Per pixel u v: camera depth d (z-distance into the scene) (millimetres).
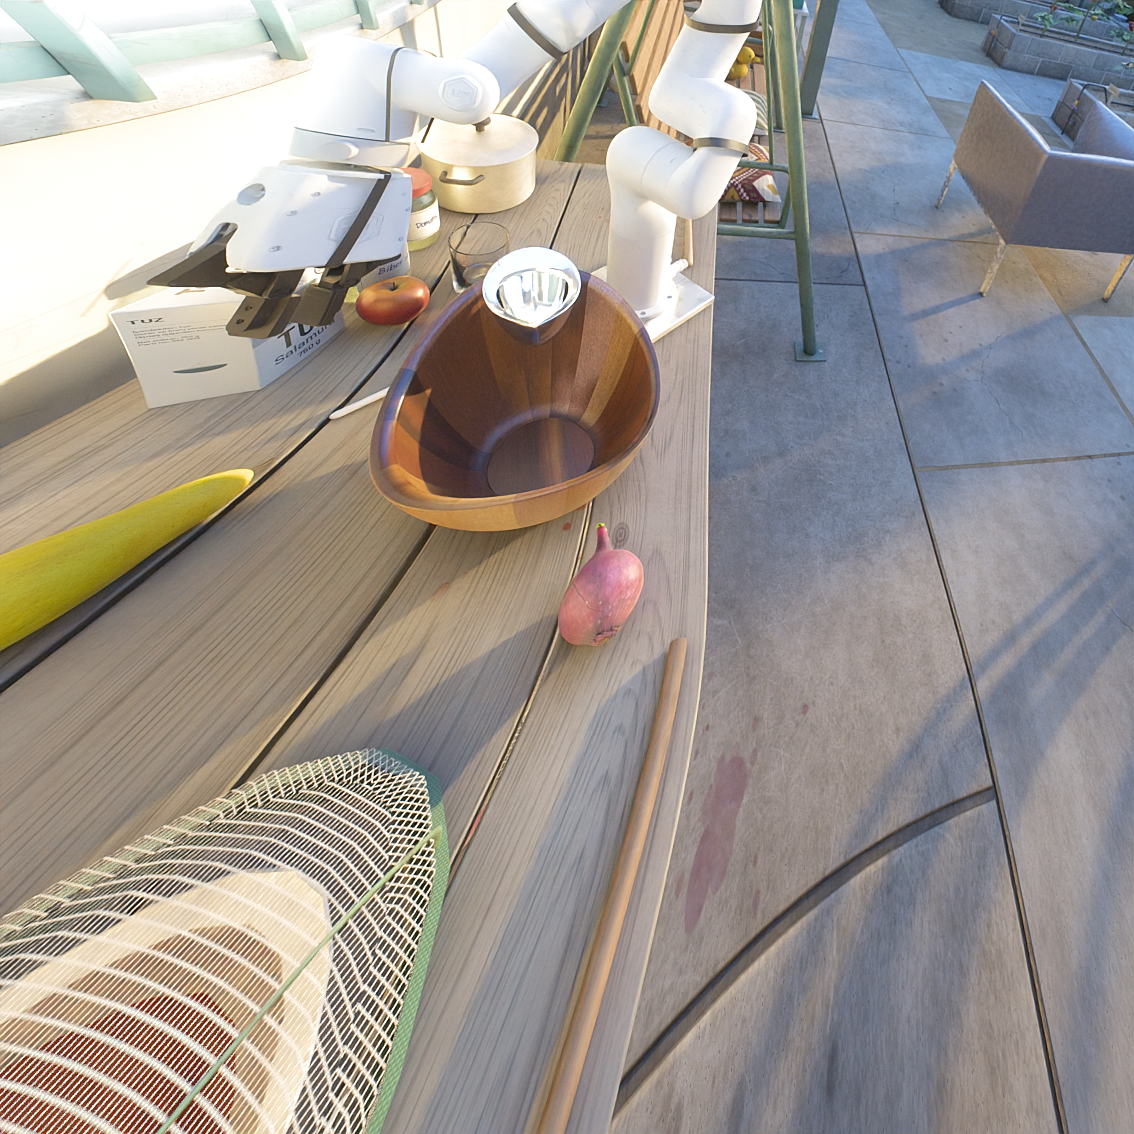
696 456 806
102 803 570
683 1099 994
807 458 1654
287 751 571
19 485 700
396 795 553
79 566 609
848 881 1083
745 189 1856
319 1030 517
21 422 757
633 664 601
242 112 796
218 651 607
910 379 2005
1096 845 1205
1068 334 2458
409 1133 503
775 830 1085
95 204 721
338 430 722
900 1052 1043
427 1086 508
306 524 659
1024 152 2296
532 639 604
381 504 670
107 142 715
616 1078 511
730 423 1679
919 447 1787
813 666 1231
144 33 667
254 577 635
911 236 2746
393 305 804
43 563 605
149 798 567
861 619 1331
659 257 933
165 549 655
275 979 505
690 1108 993
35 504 689
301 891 513
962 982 1082
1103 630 1458
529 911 529
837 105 3804
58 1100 469
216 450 709
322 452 705
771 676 1200
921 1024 1056
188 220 778
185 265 588
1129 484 1879
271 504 672
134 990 518
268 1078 491
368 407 744
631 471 760
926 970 1074
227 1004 514
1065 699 1320
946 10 7150
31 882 557
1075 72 5903
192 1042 471
